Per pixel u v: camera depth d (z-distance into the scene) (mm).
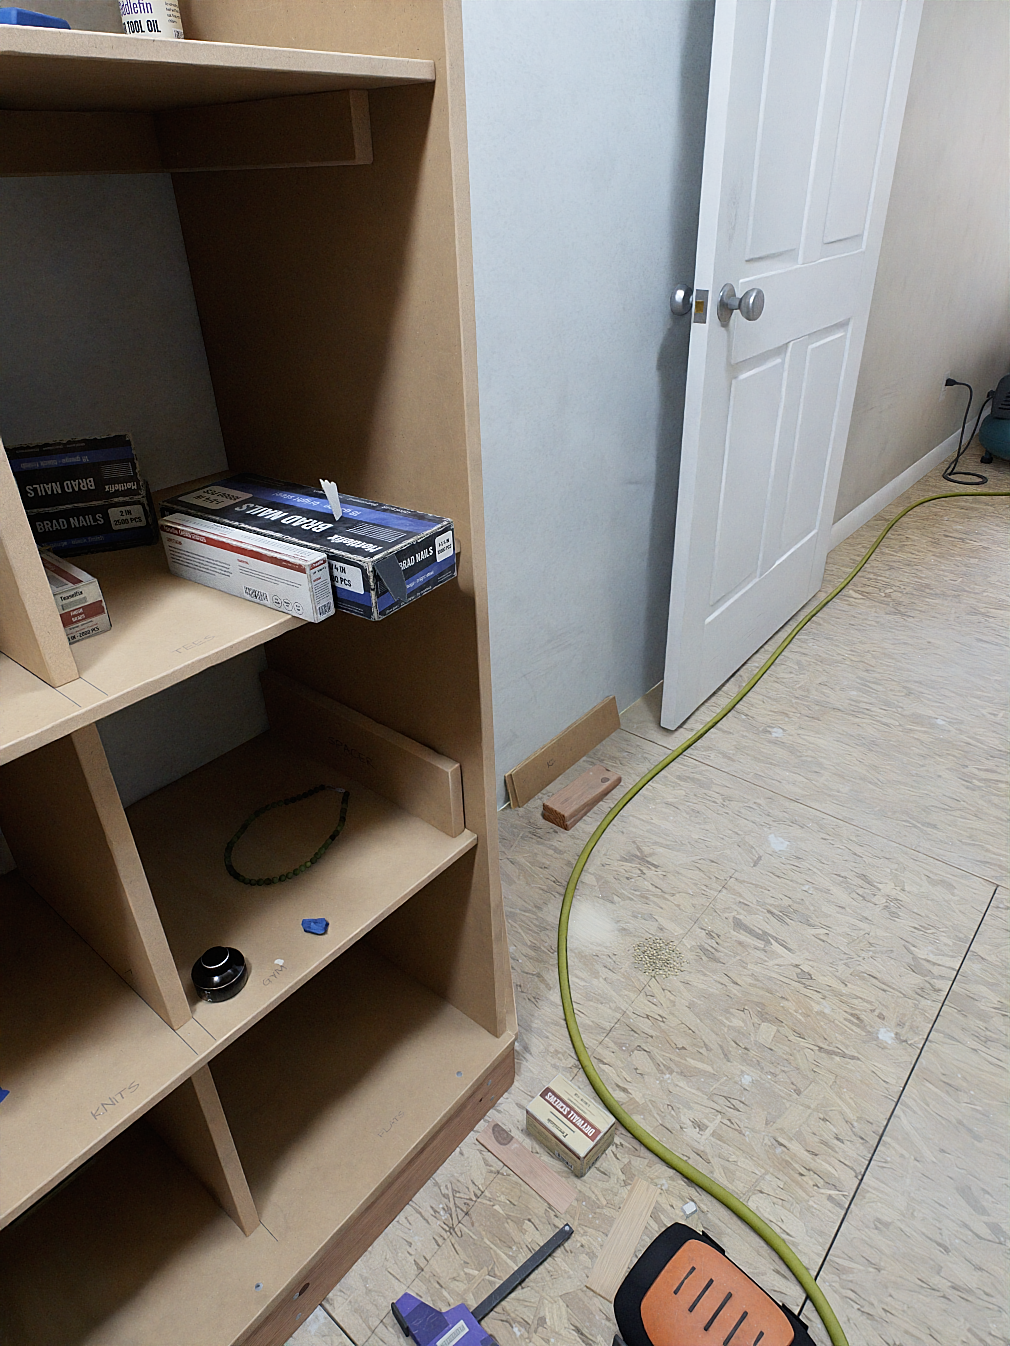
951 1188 1101
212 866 976
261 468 991
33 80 541
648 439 1778
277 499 776
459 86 636
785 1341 912
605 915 1518
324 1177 1030
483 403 1355
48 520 785
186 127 806
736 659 2158
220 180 834
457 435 767
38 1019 805
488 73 1160
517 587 1581
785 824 1711
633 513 1824
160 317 920
